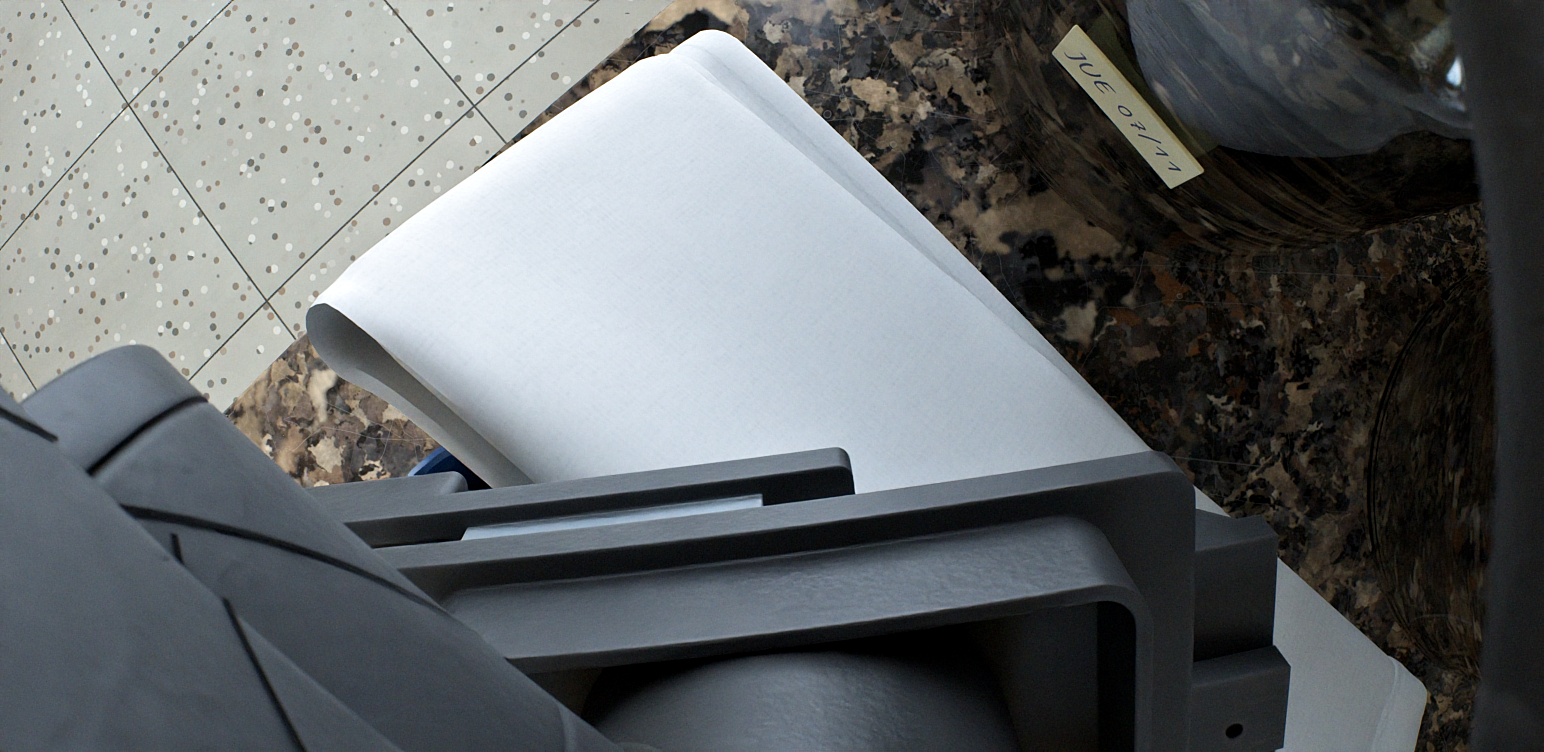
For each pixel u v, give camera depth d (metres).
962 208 0.305
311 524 0.063
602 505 0.157
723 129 0.251
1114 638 0.135
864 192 0.274
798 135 0.275
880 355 0.231
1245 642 0.174
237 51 1.188
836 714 0.113
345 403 0.301
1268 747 0.170
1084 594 0.123
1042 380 0.240
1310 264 0.307
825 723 0.111
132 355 0.061
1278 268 0.306
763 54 0.306
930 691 0.122
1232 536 0.171
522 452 0.190
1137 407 0.304
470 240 0.207
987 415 0.232
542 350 0.197
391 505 0.161
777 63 0.306
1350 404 0.305
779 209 0.242
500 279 0.204
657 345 0.212
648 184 0.235
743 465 0.160
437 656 0.063
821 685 0.118
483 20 1.193
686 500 0.157
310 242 1.180
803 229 0.241
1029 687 0.146
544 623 0.131
